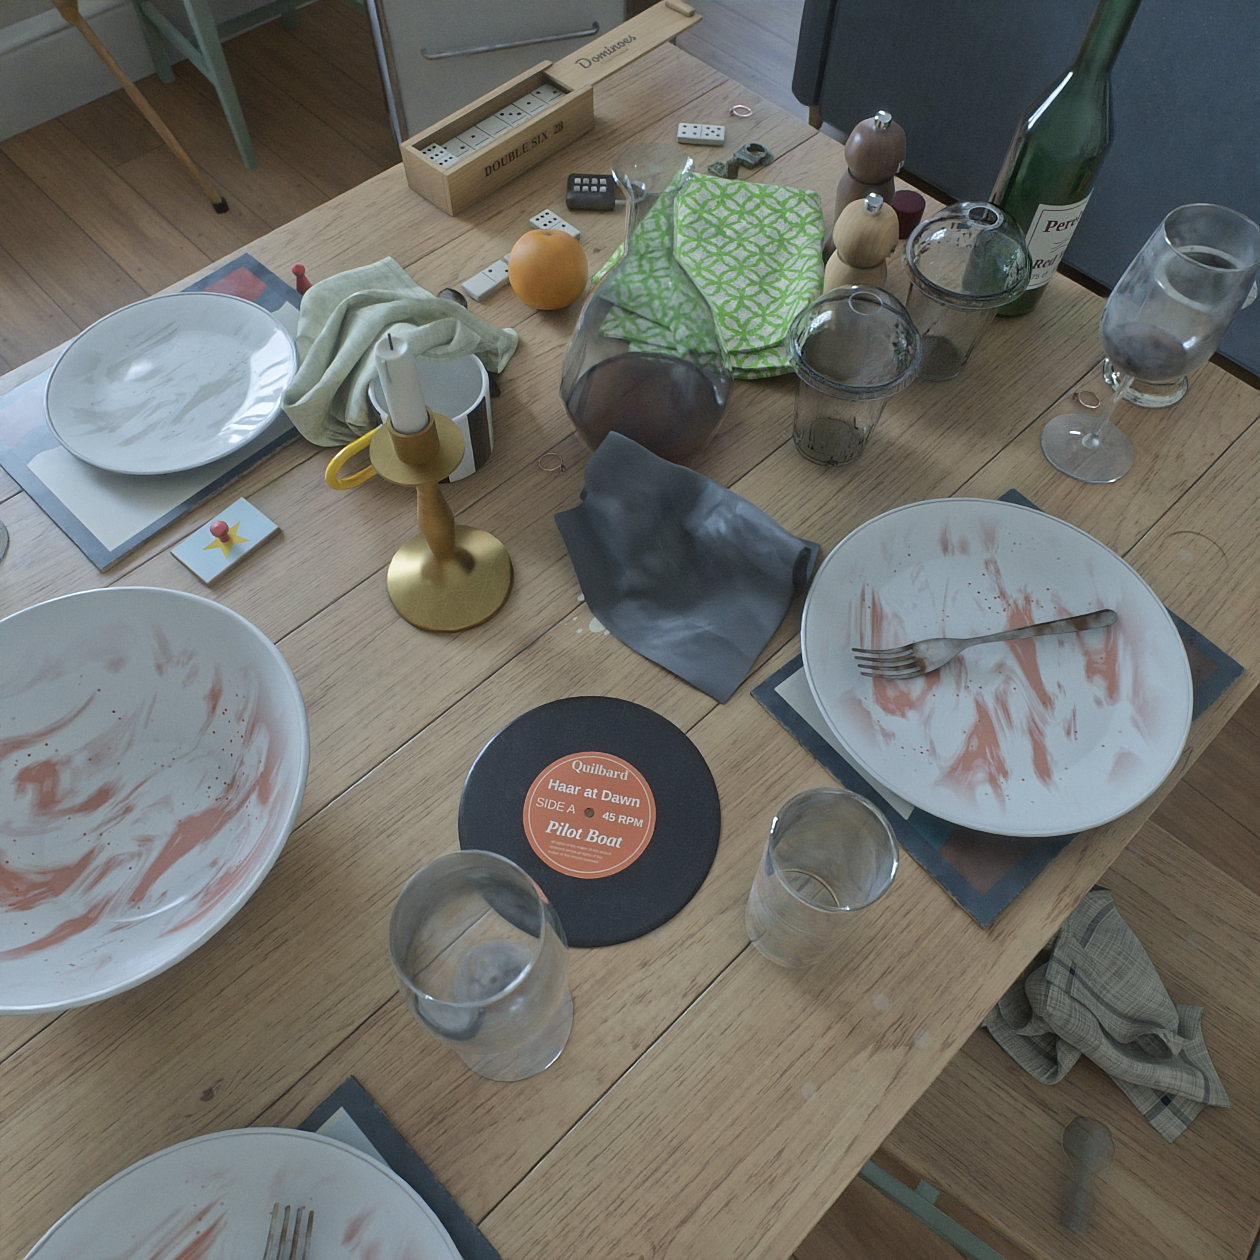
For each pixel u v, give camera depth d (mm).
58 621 647
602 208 986
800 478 823
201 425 832
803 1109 587
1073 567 757
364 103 2340
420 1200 537
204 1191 546
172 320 886
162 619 656
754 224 932
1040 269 868
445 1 1669
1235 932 937
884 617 744
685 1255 550
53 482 809
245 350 874
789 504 810
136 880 641
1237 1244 812
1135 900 952
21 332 1957
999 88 1851
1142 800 654
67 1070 594
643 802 679
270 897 647
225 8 2415
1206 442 846
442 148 979
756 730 709
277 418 845
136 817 662
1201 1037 888
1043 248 848
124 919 628
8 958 576
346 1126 576
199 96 2349
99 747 680
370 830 670
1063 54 1730
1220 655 737
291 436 835
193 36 2134
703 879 654
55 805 664
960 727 699
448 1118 583
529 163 1016
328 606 759
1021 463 833
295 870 656
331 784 686
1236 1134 852
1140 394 865
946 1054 603
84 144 2255
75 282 2029
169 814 663
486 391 776
